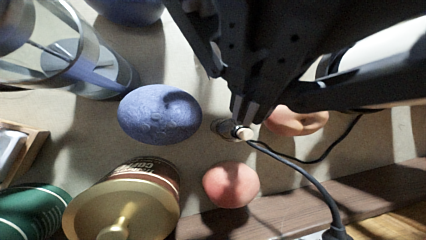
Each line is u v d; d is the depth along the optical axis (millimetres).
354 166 300
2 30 55
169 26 210
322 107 60
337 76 64
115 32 199
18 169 170
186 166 239
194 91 227
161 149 229
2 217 146
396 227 194
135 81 187
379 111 266
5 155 154
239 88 85
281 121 193
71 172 211
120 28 200
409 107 306
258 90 76
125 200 138
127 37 202
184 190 244
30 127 177
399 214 210
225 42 61
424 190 226
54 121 200
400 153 318
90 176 216
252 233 196
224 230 208
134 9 155
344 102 53
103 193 134
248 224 212
